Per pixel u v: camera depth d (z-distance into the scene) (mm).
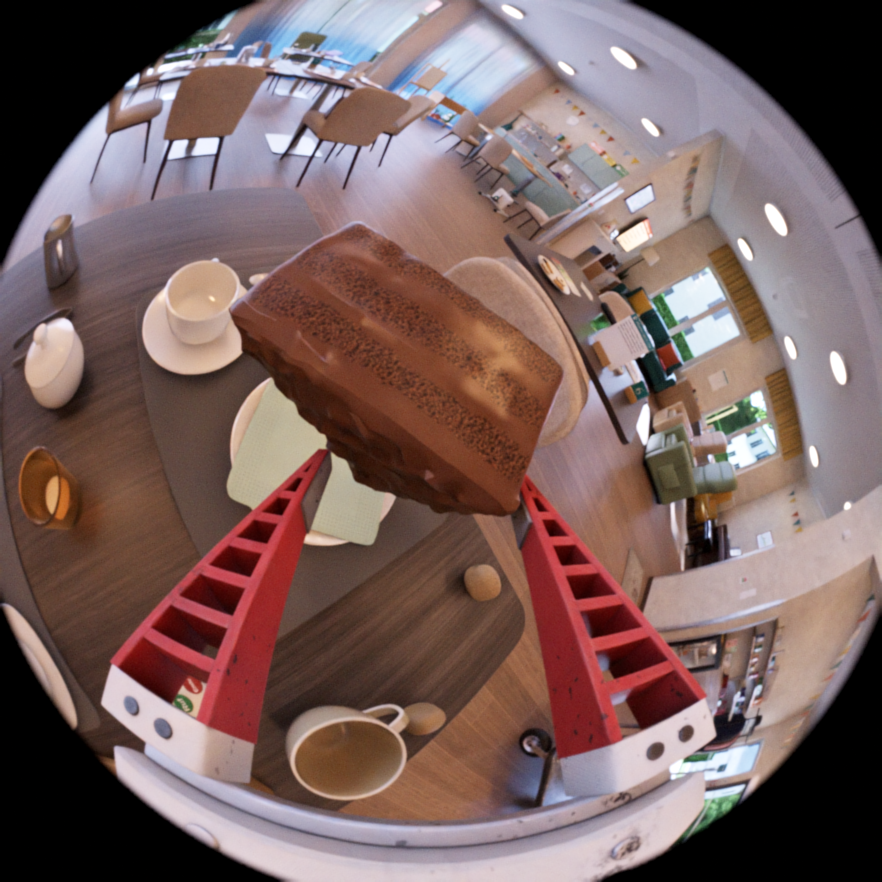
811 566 979
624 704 1778
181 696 130
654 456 3241
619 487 2694
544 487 1886
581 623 57
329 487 306
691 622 1719
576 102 3774
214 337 265
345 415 85
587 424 2623
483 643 376
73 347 127
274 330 79
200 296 264
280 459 283
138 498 192
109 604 130
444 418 90
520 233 3678
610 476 2618
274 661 222
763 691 1257
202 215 301
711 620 1564
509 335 111
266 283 82
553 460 2052
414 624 330
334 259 93
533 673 1328
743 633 1709
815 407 2361
